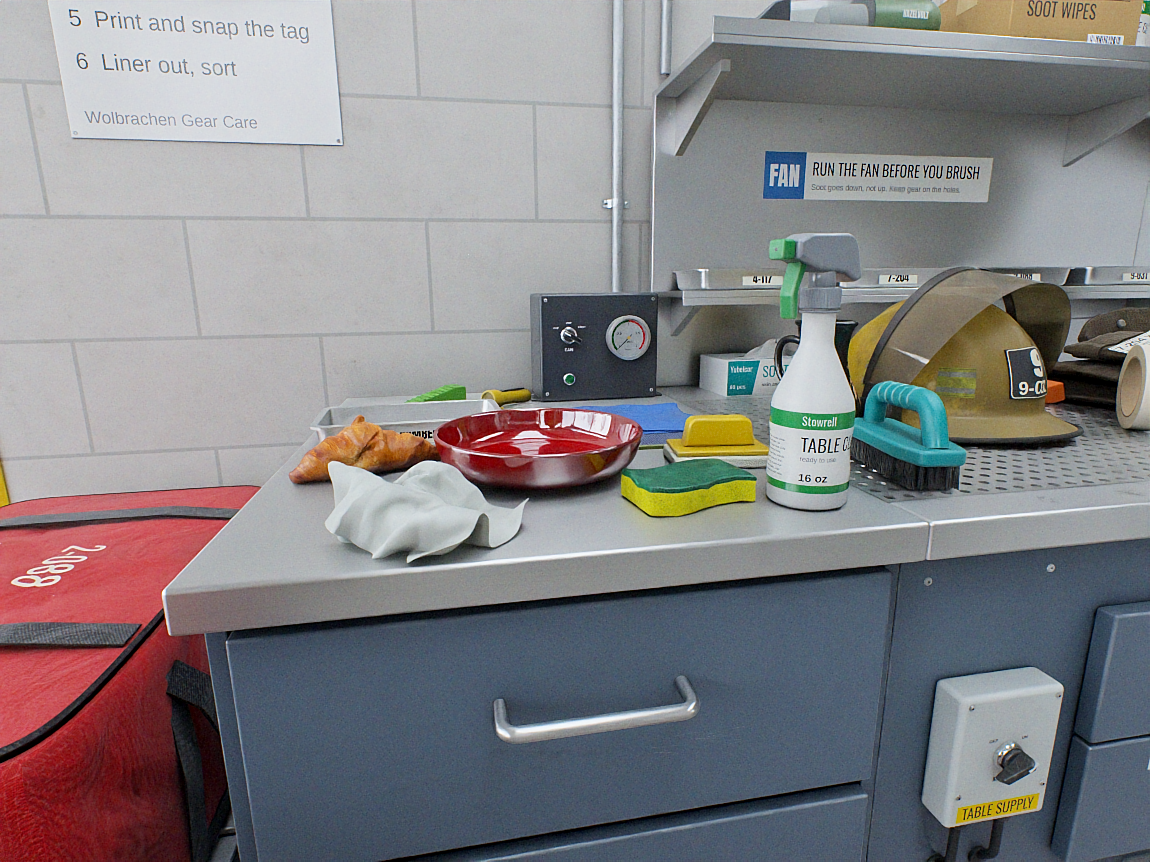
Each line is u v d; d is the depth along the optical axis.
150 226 1.056
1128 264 1.381
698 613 0.504
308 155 1.077
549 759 0.508
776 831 0.570
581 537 0.491
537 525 0.517
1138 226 1.365
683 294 1.034
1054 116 1.272
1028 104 1.195
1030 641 0.601
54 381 1.080
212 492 1.041
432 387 1.202
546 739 0.456
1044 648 0.606
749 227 1.204
